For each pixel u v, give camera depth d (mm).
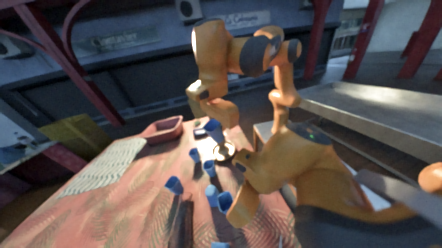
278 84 666
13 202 1454
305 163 154
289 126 178
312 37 4244
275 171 184
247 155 266
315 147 141
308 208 124
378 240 74
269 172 196
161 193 548
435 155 480
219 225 395
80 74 3023
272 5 4033
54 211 541
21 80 3231
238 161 248
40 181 1825
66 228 459
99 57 3618
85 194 614
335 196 120
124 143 1091
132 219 460
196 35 214
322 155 147
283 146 168
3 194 1466
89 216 496
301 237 117
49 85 3682
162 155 818
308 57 4655
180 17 3376
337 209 107
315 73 6014
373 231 79
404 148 592
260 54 228
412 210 70
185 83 4799
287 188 933
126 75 4133
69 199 598
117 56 3727
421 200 69
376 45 9661
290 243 320
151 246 371
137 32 3526
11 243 417
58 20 2957
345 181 136
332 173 150
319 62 5872
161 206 491
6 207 1383
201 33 207
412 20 7293
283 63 525
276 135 190
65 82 3765
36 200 1438
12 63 3102
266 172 201
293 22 4496
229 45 267
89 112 4444
